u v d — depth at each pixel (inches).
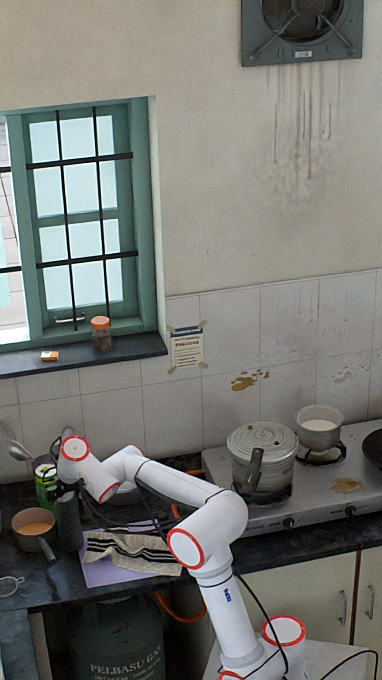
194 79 115.32
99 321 127.93
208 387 134.70
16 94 110.62
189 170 120.32
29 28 107.67
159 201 121.57
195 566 97.10
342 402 141.83
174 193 121.16
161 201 121.19
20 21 107.06
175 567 118.24
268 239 127.37
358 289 133.97
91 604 123.17
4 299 137.76
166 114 116.37
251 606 122.47
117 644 124.31
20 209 121.83
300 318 133.61
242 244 126.72
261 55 115.60
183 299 127.68
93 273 131.50
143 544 120.93
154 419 134.74
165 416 134.99
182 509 128.18
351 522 125.30
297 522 123.01
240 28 113.95
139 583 116.18
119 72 112.62
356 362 139.31
